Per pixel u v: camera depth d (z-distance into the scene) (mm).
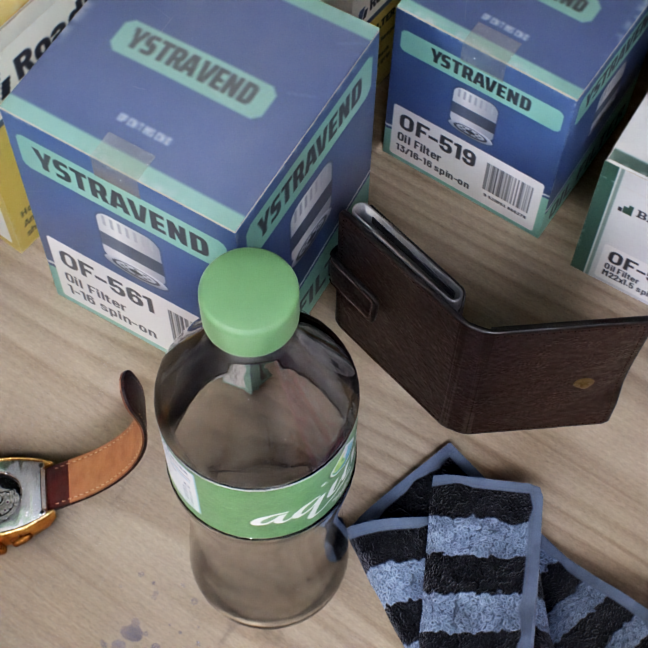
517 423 639
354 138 603
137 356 663
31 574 616
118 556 619
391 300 599
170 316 622
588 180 709
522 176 660
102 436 645
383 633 605
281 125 542
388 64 730
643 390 657
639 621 570
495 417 631
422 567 603
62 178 566
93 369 660
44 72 552
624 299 679
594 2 618
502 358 576
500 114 633
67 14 603
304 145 545
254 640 603
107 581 614
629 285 673
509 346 567
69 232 607
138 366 661
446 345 584
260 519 474
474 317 674
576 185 708
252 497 455
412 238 693
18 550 620
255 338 397
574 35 610
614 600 584
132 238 576
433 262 570
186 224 537
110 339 667
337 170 602
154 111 544
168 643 602
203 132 540
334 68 554
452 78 633
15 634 604
